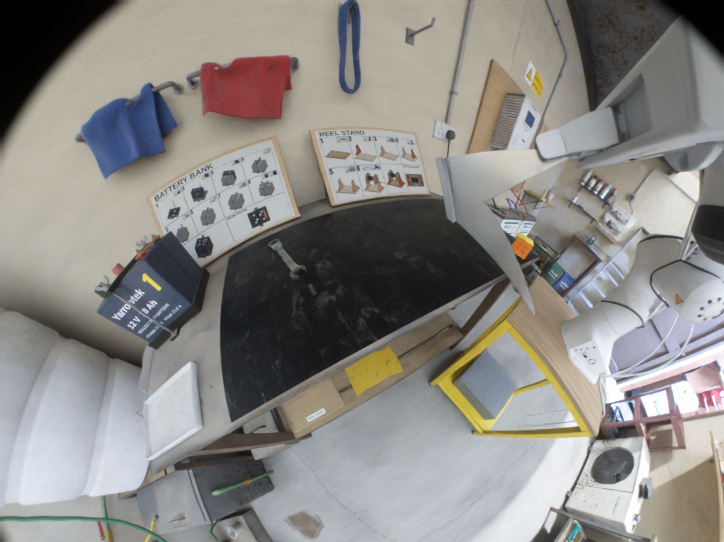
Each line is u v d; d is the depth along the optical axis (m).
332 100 0.166
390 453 0.813
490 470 0.759
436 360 1.089
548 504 0.569
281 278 0.257
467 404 0.820
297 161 0.308
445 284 0.268
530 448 0.809
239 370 0.175
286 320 0.216
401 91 0.184
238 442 0.295
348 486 0.701
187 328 0.195
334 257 0.286
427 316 0.234
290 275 0.250
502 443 0.840
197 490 0.221
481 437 0.864
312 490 0.661
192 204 0.170
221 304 0.225
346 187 0.397
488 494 0.680
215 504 0.246
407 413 0.926
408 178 0.466
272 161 0.237
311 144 0.278
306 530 0.519
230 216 0.262
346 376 0.782
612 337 0.189
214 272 0.274
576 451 0.745
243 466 0.529
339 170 0.352
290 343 0.201
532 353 0.324
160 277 0.110
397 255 0.297
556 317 0.360
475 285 0.276
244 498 0.391
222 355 0.181
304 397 0.699
